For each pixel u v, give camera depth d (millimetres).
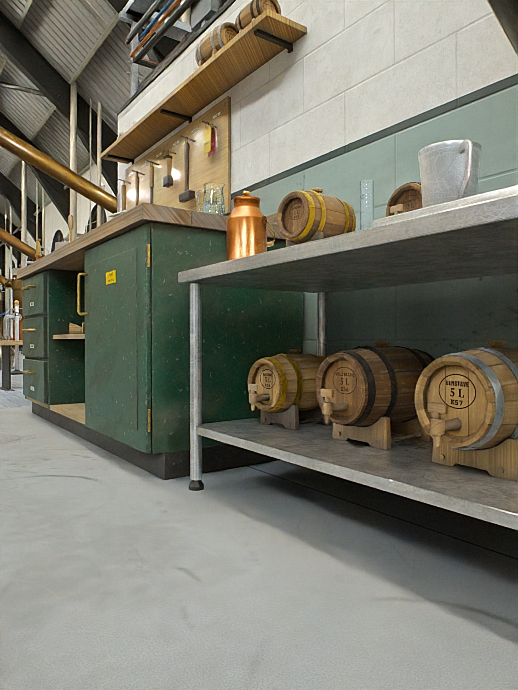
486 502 803
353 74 1799
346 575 977
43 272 2688
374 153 1725
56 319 2696
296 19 2047
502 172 1363
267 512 1340
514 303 1341
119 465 1844
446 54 1496
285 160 2112
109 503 1413
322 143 1931
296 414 1459
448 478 945
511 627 791
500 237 854
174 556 1065
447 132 1497
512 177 1341
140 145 3152
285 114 2109
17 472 1741
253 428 1491
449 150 971
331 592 911
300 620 819
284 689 654
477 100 1419
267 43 2060
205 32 2637
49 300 2674
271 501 1431
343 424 1228
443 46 1503
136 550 1095
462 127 1458
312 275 1365
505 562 1027
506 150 1353
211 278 1428
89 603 871
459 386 967
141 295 1634
